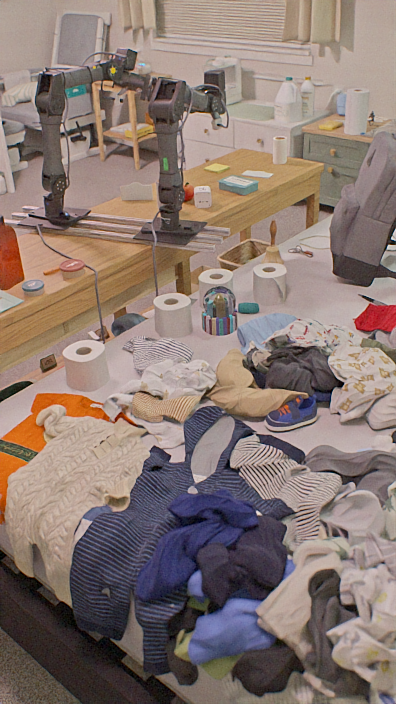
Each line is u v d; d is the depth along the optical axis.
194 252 2.448
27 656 1.857
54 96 2.240
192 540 1.233
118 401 1.730
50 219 2.418
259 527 1.270
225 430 1.691
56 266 2.165
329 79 4.448
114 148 5.859
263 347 1.986
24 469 1.576
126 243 2.291
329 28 4.216
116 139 5.990
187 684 1.272
